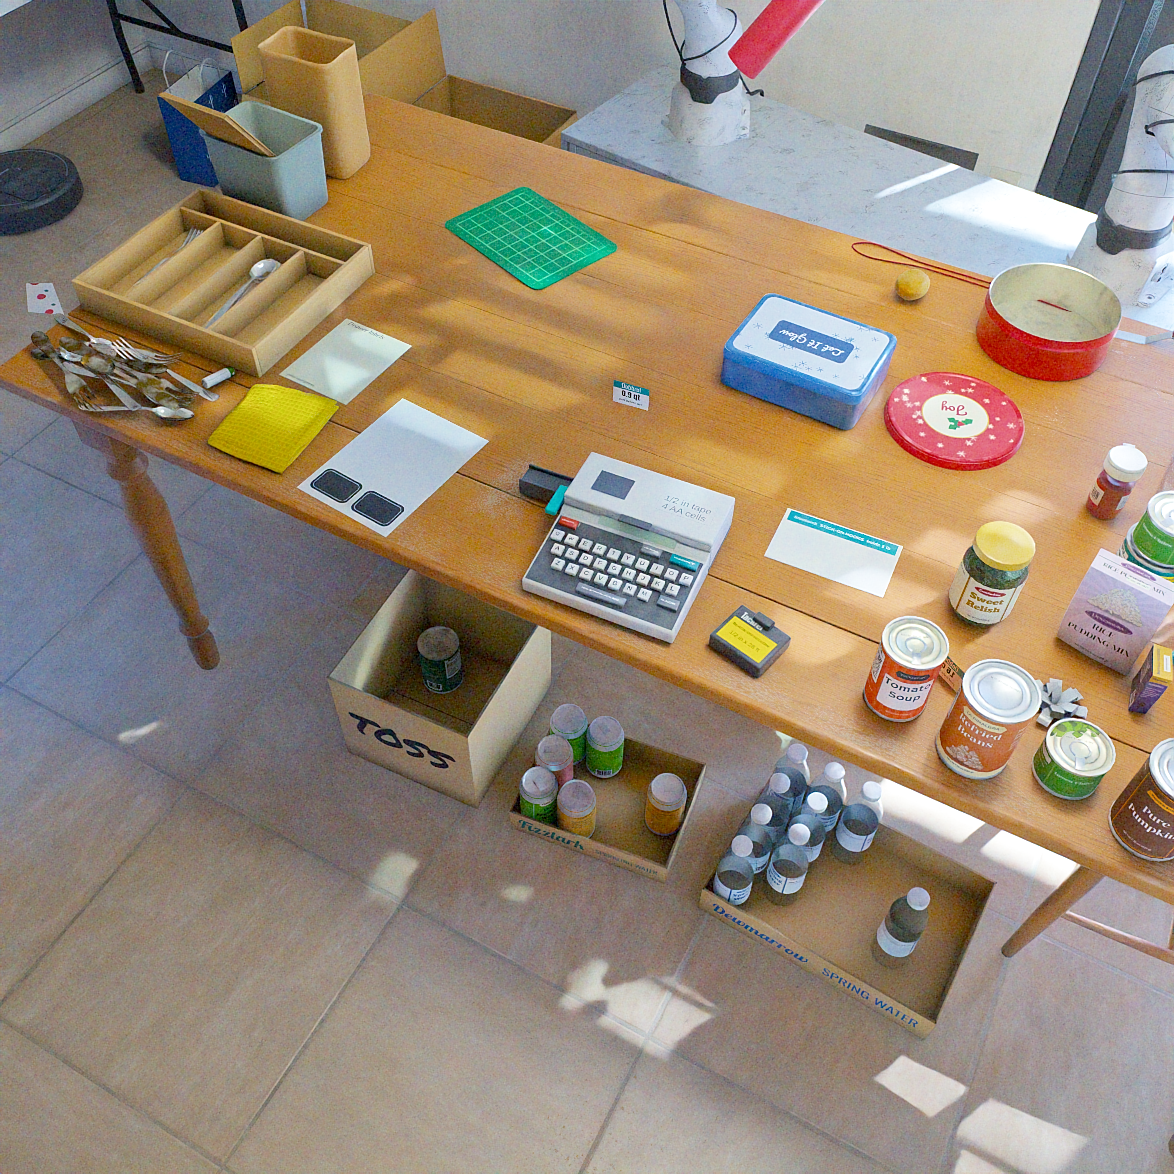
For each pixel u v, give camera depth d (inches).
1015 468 59.00
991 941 73.39
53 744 82.07
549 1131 65.89
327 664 86.79
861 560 54.84
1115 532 56.21
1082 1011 70.58
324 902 74.64
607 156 92.38
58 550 93.85
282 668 86.51
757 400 62.18
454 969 71.89
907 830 78.36
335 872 75.99
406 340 65.17
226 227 69.47
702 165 90.73
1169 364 64.46
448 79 122.08
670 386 62.85
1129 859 45.04
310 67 70.06
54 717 83.53
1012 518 56.74
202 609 90.06
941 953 72.69
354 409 61.40
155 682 85.58
